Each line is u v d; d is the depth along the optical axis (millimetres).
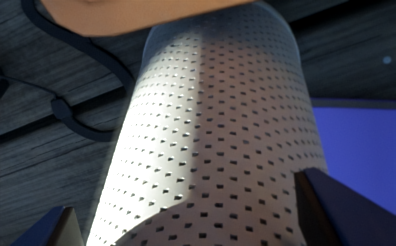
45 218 101
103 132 290
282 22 205
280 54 173
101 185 318
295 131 135
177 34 187
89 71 270
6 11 258
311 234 84
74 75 274
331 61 238
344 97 248
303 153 128
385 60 230
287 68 167
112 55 262
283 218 103
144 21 174
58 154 310
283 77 158
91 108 289
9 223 358
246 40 172
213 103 137
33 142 308
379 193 266
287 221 103
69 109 283
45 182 327
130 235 107
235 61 157
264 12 201
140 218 110
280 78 156
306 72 244
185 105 141
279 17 206
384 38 224
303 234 94
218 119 131
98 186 319
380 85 239
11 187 336
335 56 236
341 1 219
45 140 305
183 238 99
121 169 137
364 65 235
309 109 159
